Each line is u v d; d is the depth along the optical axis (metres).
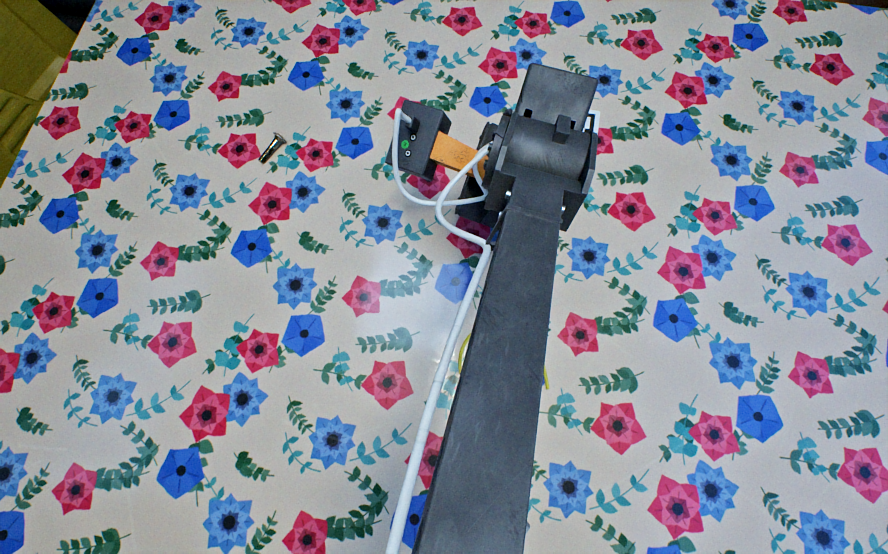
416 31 0.623
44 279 0.528
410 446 0.468
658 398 0.477
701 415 0.471
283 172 0.563
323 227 0.541
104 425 0.479
